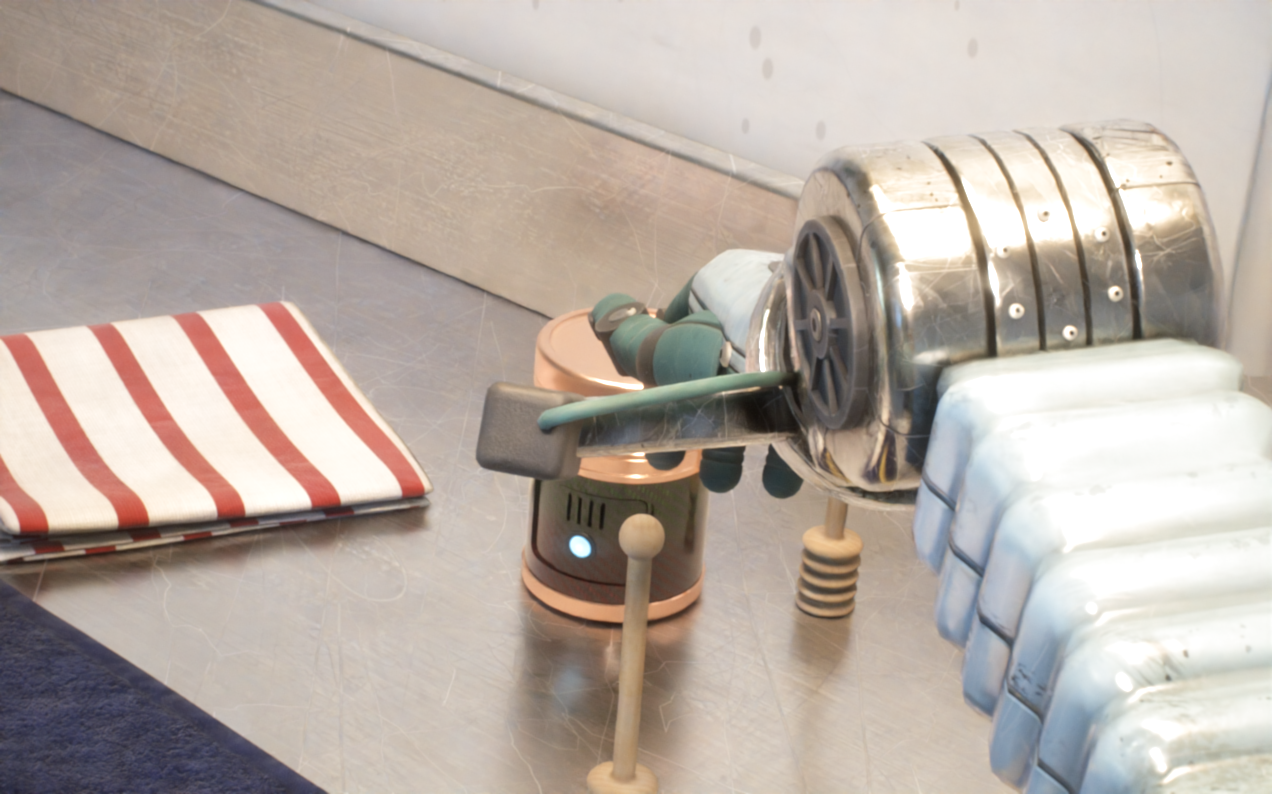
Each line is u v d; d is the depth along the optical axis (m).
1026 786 0.479
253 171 1.224
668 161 1.072
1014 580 0.478
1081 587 0.461
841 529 0.934
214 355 1.062
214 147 1.235
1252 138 0.931
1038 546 0.471
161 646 0.893
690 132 1.083
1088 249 0.517
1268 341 0.920
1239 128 0.933
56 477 0.968
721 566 0.968
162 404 1.027
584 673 0.899
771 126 1.058
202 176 1.244
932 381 0.512
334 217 1.200
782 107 1.052
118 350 1.058
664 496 0.908
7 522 0.925
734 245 1.064
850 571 0.935
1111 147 0.532
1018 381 0.496
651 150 1.076
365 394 1.064
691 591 0.935
